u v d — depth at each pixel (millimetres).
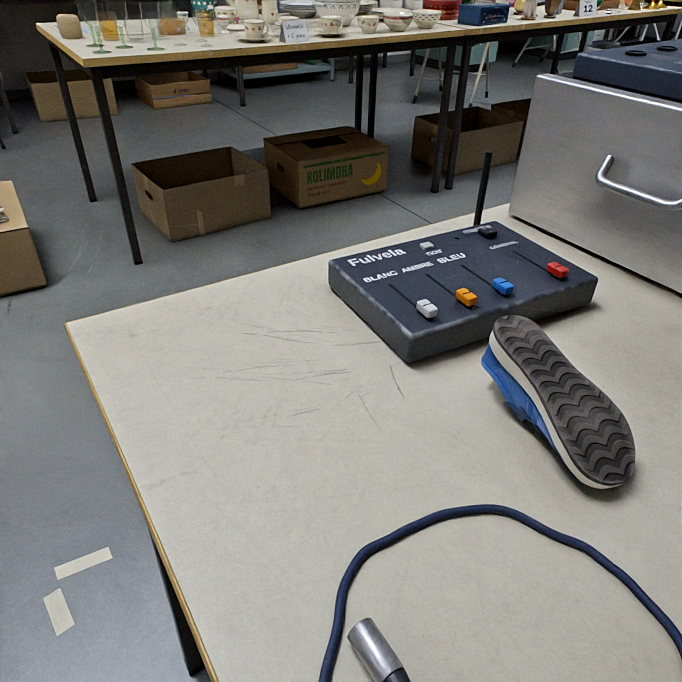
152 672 1038
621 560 405
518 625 366
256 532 417
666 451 491
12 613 1123
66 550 1234
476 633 361
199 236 2483
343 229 2572
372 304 606
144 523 1290
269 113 4133
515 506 440
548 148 788
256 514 429
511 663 347
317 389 547
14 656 1059
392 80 5104
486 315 591
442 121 2738
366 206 2791
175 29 2213
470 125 3532
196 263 2284
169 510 431
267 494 445
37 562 1210
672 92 665
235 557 400
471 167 3194
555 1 2802
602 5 3121
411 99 4554
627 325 647
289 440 492
